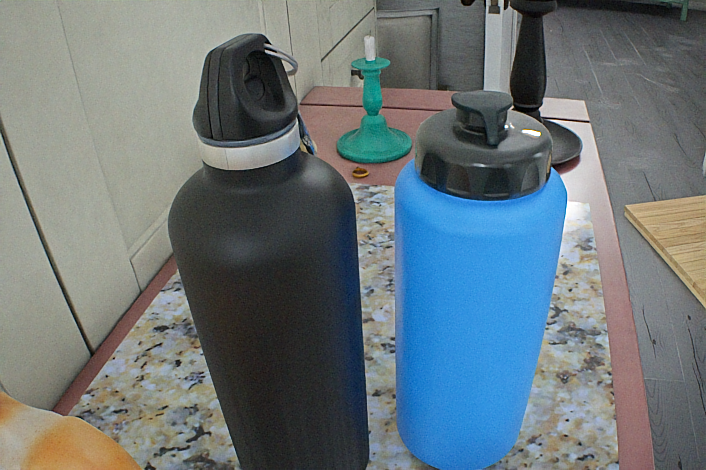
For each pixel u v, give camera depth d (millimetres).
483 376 301
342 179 272
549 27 4097
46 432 259
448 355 297
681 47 3655
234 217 238
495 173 245
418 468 371
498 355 292
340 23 1126
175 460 388
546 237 259
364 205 658
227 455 391
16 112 377
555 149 743
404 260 291
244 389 285
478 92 275
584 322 472
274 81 246
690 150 2318
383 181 702
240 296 247
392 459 379
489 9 1154
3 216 376
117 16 483
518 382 313
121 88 505
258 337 260
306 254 242
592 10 4591
